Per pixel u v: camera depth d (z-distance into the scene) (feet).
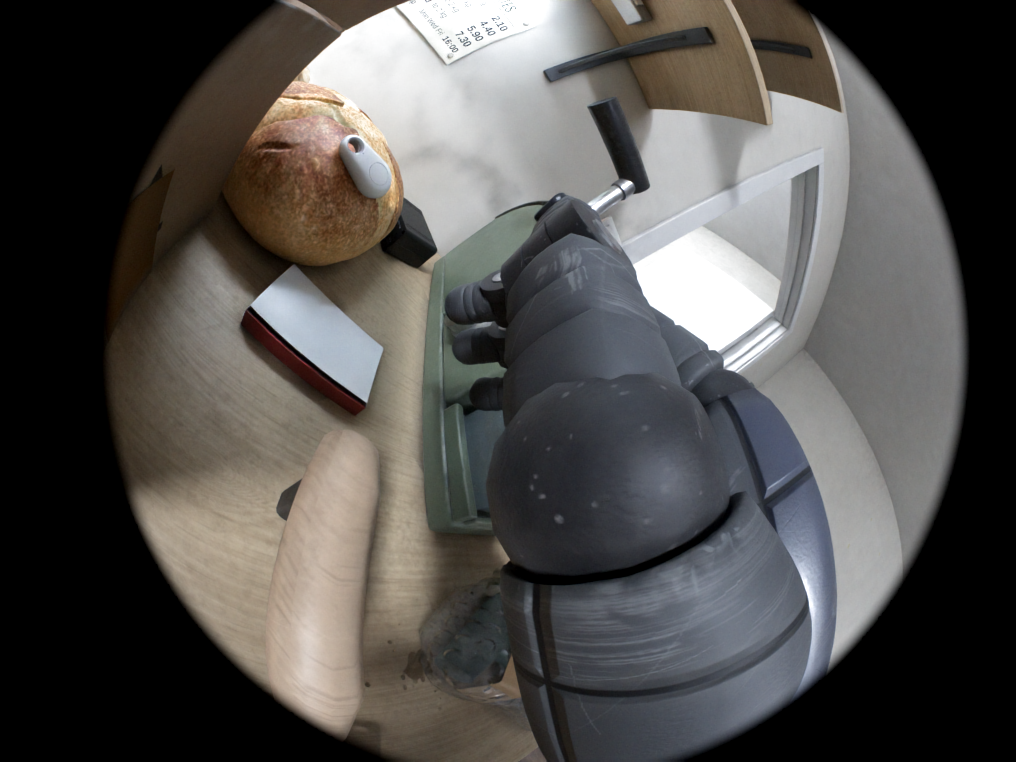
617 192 0.632
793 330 3.652
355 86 0.650
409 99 0.816
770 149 1.236
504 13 0.553
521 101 0.969
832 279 2.873
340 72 0.548
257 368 0.282
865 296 2.075
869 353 2.280
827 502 2.618
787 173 1.359
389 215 0.575
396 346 0.698
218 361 0.206
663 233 1.664
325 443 0.201
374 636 0.190
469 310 0.272
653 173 1.378
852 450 2.699
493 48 0.717
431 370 0.693
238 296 0.271
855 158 0.971
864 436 2.569
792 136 1.101
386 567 0.313
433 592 0.349
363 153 0.375
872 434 2.279
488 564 0.523
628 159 0.570
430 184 1.174
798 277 2.667
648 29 0.508
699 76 0.570
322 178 0.329
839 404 3.419
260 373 0.285
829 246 2.261
